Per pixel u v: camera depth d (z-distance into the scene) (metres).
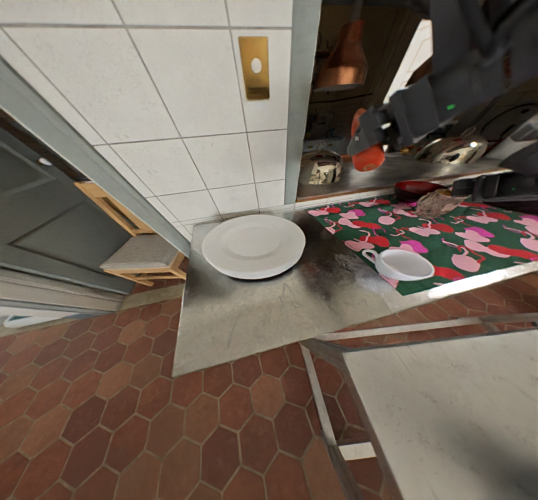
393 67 1.574
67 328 1.013
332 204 0.576
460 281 0.292
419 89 0.137
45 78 0.215
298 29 0.229
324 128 2.404
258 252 0.335
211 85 0.258
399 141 0.170
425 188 0.550
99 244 1.068
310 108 2.361
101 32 0.196
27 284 0.708
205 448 0.603
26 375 0.824
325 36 1.791
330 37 1.807
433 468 0.168
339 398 0.688
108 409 0.704
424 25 2.584
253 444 0.604
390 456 0.175
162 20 0.198
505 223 0.422
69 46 0.199
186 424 0.655
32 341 0.960
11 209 0.708
